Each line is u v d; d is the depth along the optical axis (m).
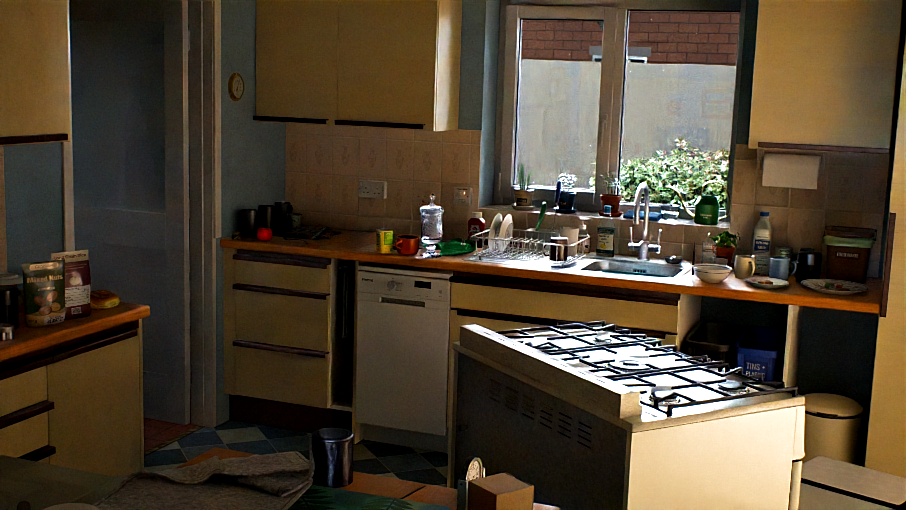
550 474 3.145
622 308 4.721
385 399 5.177
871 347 4.950
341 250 5.155
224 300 5.437
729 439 2.945
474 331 3.423
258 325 5.386
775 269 4.707
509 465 3.331
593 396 2.908
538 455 3.192
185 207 5.303
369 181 5.679
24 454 3.406
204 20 5.161
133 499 2.146
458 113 5.493
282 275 5.299
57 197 4.306
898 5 4.435
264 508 2.122
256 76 5.525
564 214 5.383
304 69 5.424
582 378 2.945
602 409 2.877
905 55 4.190
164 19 5.190
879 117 4.518
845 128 4.570
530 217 5.431
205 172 5.274
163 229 5.357
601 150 5.448
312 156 5.815
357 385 5.220
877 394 4.396
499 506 2.047
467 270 4.926
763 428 3.001
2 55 3.562
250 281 5.368
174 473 2.257
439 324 5.024
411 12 5.183
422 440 5.238
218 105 5.234
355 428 5.276
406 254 5.085
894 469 4.412
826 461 3.857
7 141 3.580
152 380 5.508
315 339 5.283
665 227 5.199
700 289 4.565
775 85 4.646
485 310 4.948
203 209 5.307
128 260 5.482
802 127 4.630
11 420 3.305
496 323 4.938
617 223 5.279
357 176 5.737
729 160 5.284
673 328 4.654
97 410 3.706
